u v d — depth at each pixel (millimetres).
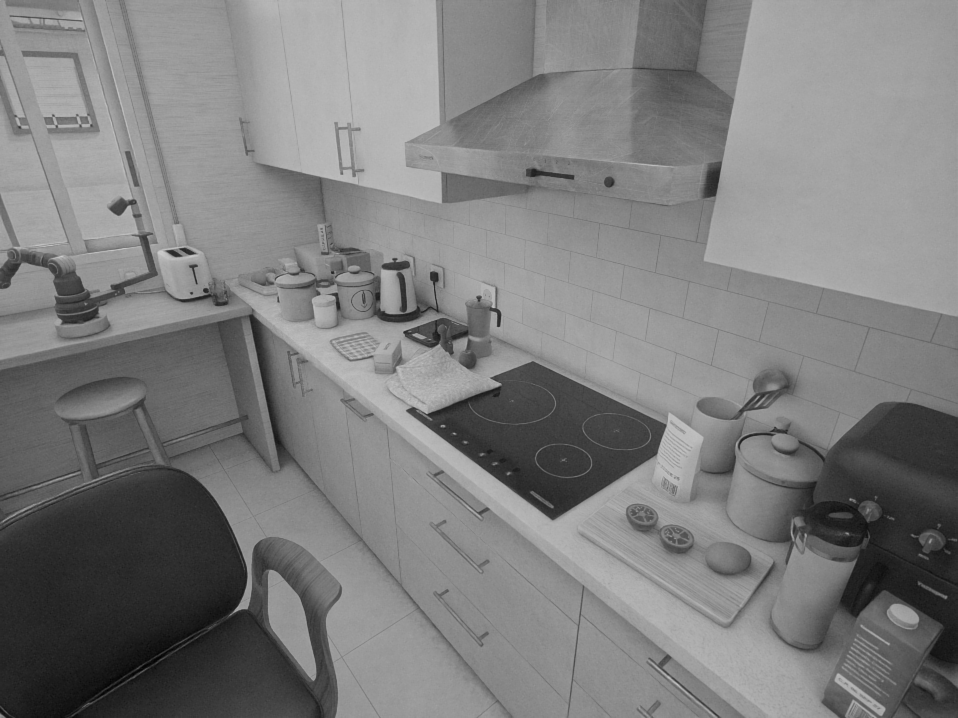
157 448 2243
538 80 1230
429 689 1736
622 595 977
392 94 1562
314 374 2080
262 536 2353
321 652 1147
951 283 703
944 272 705
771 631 910
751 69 815
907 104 687
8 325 2134
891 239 739
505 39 1468
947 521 774
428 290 2335
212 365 2858
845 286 798
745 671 846
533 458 1344
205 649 1225
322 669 1149
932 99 667
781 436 1068
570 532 1121
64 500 1084
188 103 2393
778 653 873
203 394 2881
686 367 1434
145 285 2532
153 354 2657
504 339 2015
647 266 1440
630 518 1092
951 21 635
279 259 2818
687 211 1309
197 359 2798
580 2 1120
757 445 1101
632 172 886
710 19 1154
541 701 1395
